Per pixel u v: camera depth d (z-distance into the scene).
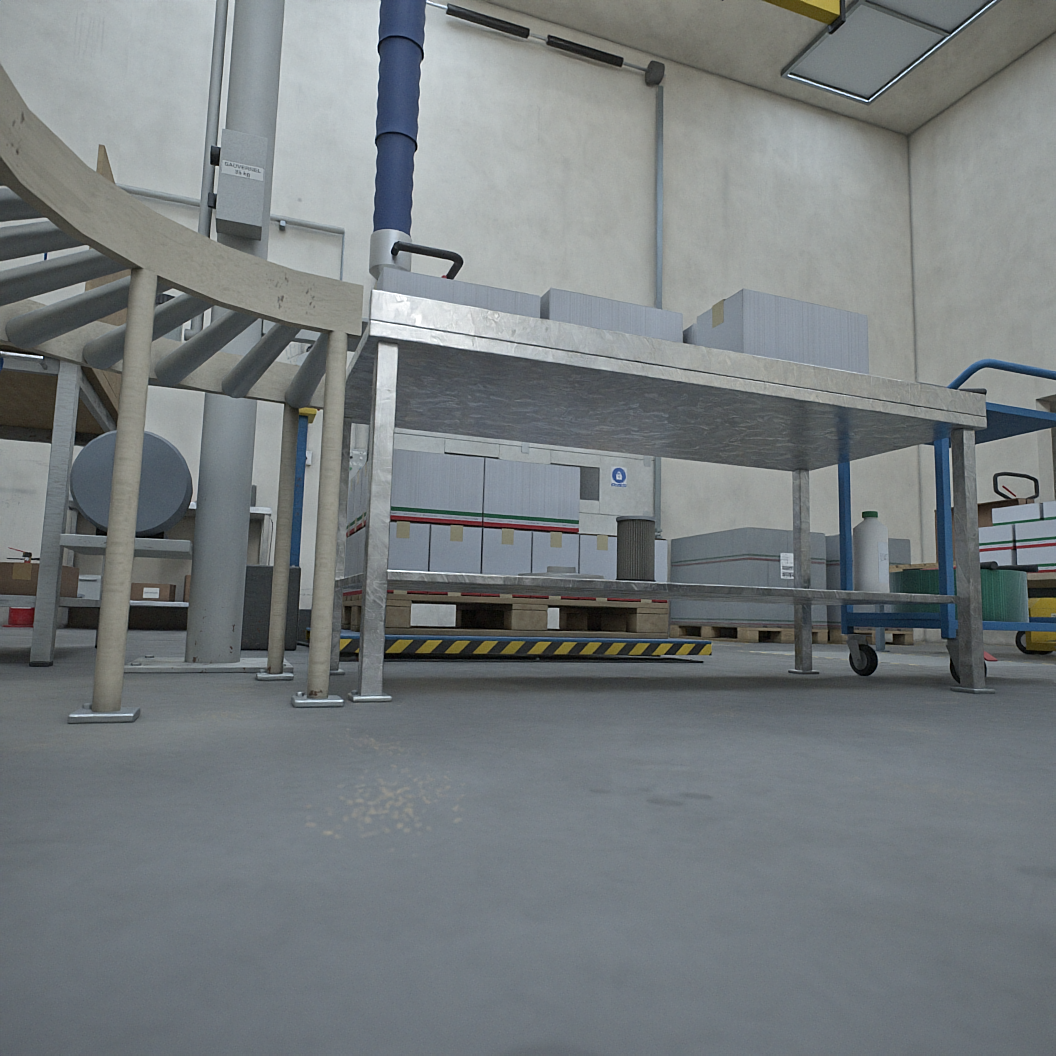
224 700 1.354
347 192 6.765
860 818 0.639
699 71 8.277
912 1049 0.291
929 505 8.666
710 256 8.086
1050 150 7.606
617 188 7.761
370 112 6.913
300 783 0.715
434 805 0.646
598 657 3.062
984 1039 0.300
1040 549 4.001
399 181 2.393
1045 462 7.546
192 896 0.427
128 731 0.989
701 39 7.852
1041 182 7.672
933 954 0.376
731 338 1.900
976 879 0.491
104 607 1.091
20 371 2.060
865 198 8.954
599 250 7.615
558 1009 0.314
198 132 6.366
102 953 0.354
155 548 1.954
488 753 0.897
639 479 7.427
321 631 1.323
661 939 0.386
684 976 0.346
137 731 0.991
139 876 0.457
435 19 7.231
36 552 5.661
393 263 2.351
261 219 2.130
